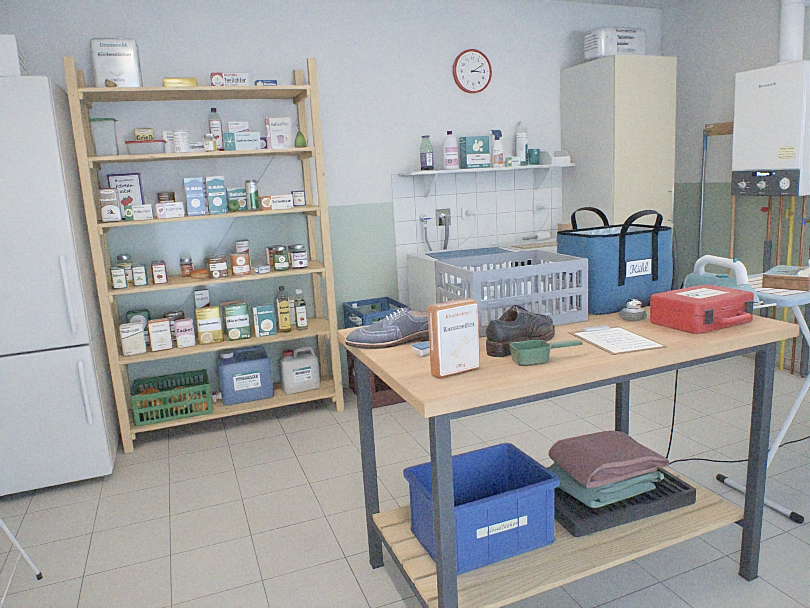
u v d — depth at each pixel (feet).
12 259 8.268
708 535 7.119
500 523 5.697
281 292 12.066
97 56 9.526
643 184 12.692
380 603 6.322
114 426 10.219
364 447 6.586
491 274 5.816
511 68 13.125
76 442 8.972
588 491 6.310
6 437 8.603
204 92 10.062
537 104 13.511
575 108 13.246
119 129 10.511
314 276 12.146
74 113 9.144
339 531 7.672
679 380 12.214
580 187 13.441
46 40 9.876
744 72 11.343
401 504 8.228
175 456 10.060
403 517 6.635
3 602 6.580
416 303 12.432
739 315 5.748
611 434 7.031
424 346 5.383
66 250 8.503
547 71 13.467
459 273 6.045
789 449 9.064
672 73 12.501
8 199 8.131
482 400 4.477
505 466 6.709
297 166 11.772
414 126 12.524
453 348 4.776
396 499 8.362
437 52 12.441
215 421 11.470
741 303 5.774
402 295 13.029
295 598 6.465
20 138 8.065
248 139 10.581
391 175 12.486
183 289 11.360
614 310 6.533
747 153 11.520
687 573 6.482
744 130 11.514
